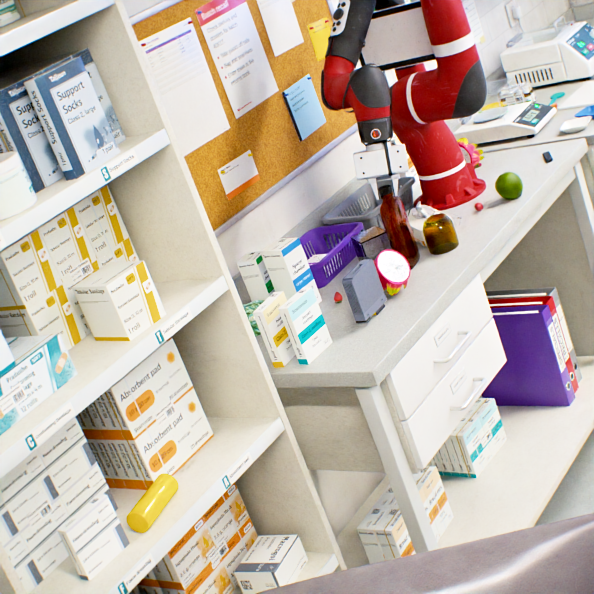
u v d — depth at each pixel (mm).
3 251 2153
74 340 2276
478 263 2811
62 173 2151
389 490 3054
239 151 3044
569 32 3969
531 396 3519
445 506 3107
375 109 2780
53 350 2082
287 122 3214
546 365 3433
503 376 3540
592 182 3432
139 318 2207
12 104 2069
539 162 3292
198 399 2582
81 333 2291
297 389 2655
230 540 2593
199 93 2933
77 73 2115
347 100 2828
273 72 3177
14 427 1993
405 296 2733
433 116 3034
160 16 2839
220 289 2339
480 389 2710
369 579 2111
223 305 2393
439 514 3078
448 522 3114
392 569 2110
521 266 3706
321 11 3372
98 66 2255
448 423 2662
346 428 2632
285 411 2713
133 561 2135
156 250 2420
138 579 2115
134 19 2759
